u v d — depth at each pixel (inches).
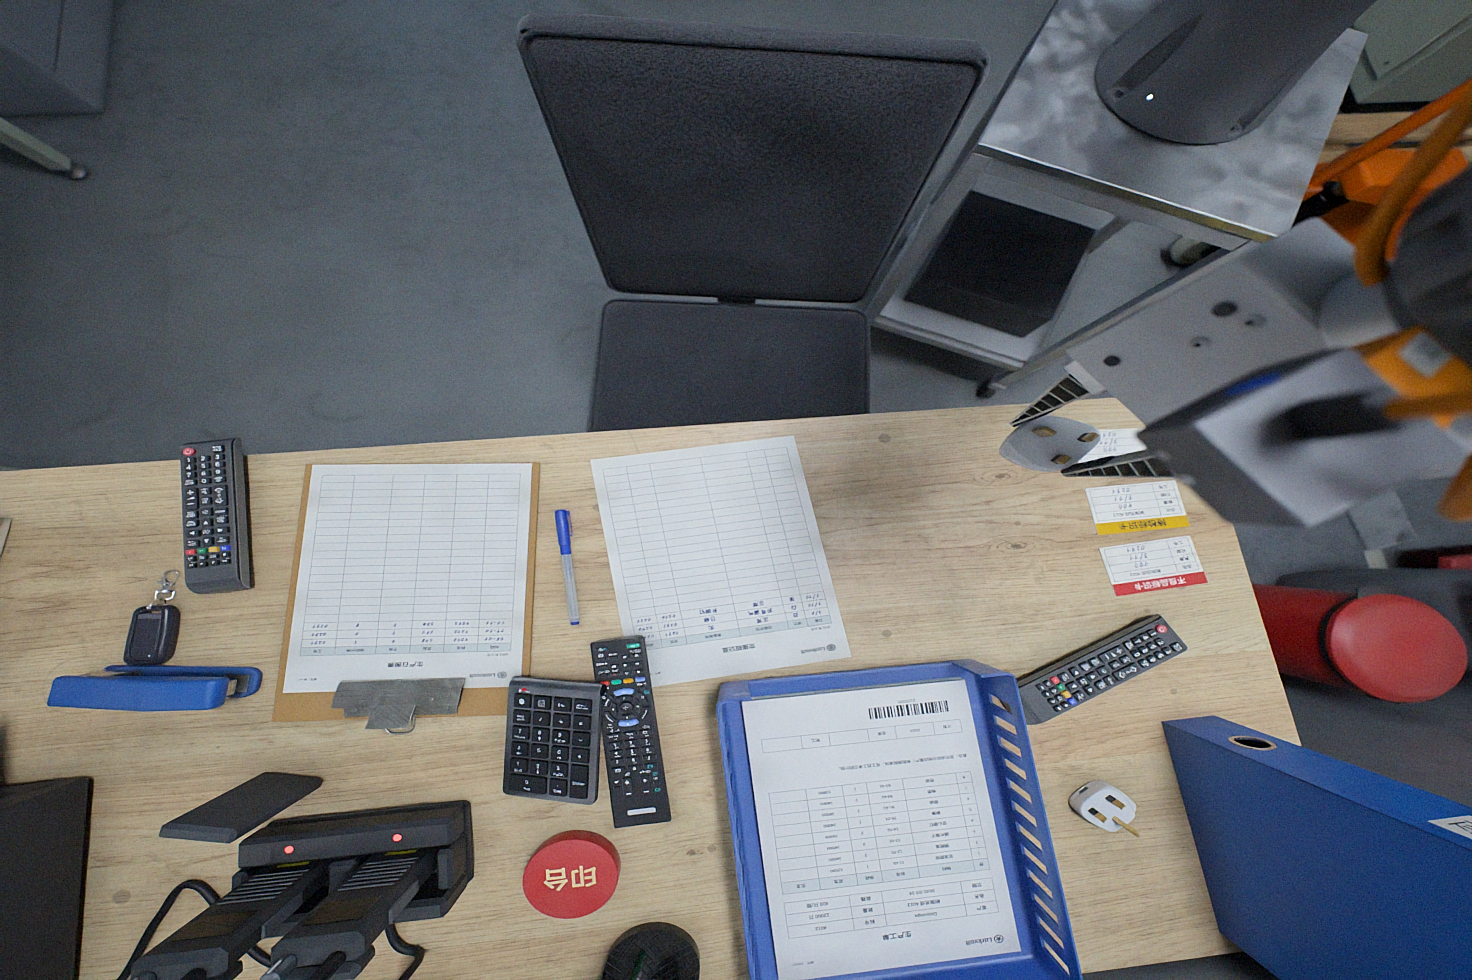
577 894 16.85
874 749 18.15
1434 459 4.46
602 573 19.36
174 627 18.15
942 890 17.43
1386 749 31.59
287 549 19.01
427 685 18.08
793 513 20.09
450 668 18.39
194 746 17.69
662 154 21.60
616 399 32.35
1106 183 25.12
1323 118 26.38
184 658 18.18
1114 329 8.32
